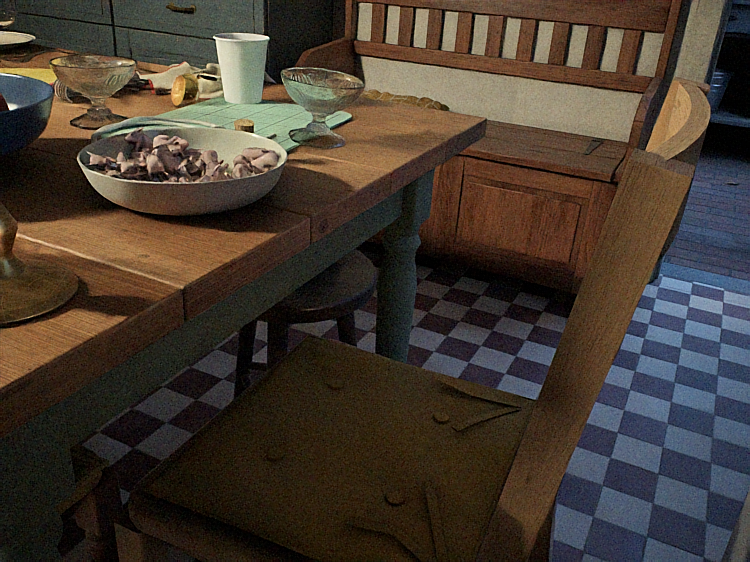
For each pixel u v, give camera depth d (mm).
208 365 1734
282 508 671
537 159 1955
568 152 2047
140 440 1464
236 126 738
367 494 697
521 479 488
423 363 1803
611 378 1792
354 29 2477
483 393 867
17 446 461
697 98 575
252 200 616
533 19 2188
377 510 680
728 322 2117
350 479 711
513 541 512
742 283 2387
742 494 1425
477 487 718
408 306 1130
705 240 2745
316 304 1113
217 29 2237
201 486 690
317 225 636
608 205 1931
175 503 684
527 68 2248
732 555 642
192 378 1680
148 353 593
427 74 2434
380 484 712
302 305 1107
